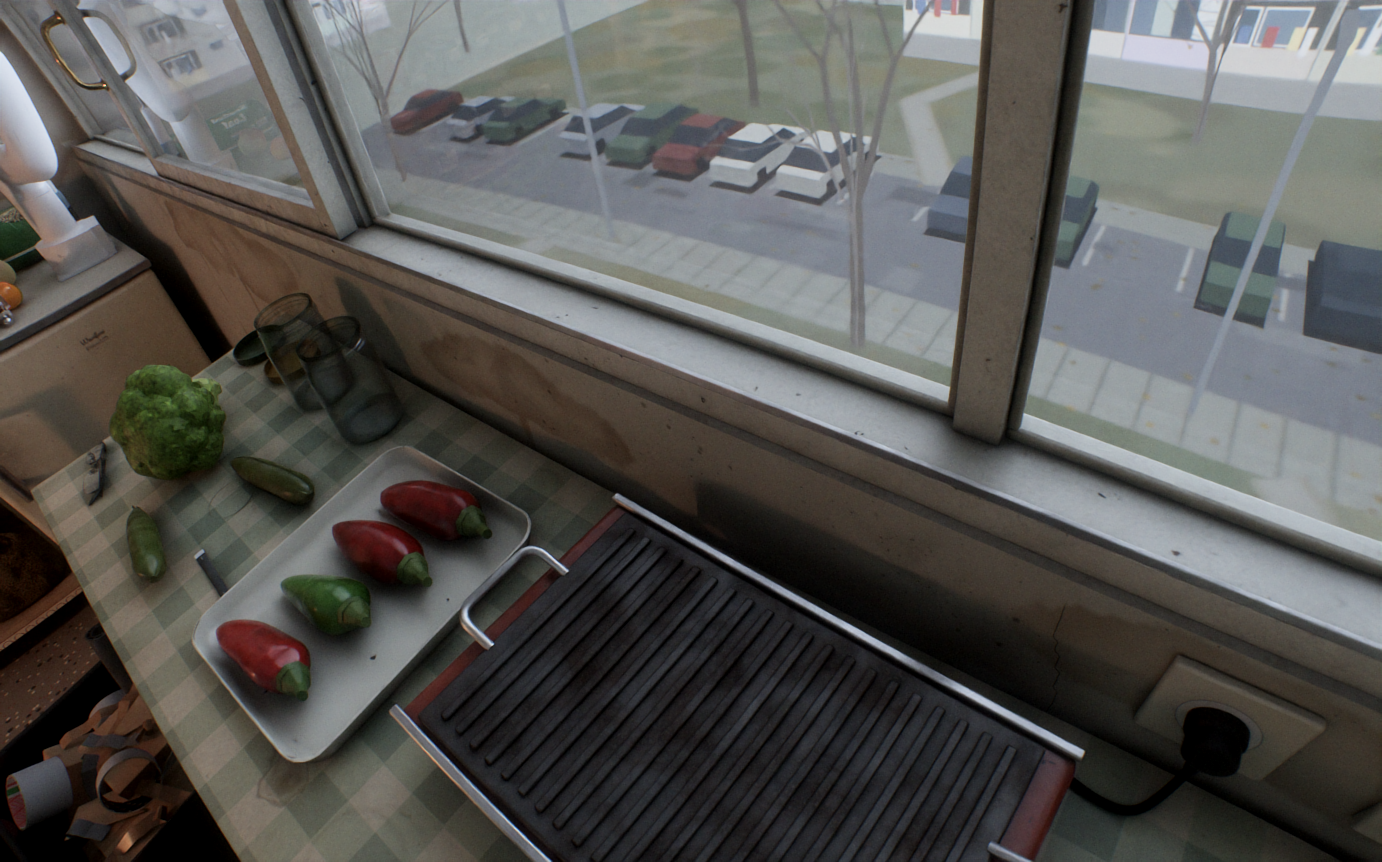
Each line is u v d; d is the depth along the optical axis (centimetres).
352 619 59.6
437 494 69.2
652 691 47.3
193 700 59.8
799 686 45.7
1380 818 36.2
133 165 138.2
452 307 74.0
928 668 45.8
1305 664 35.1
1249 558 37.5
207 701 59.6
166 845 88.1
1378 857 39.2
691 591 52.7
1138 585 39.7
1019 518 42.9
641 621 51.4
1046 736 41.1
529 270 71.1
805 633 48.5
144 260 144.0
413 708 49.2
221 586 68.7
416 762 53.7
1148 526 40.3
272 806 51.8
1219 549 38.3
